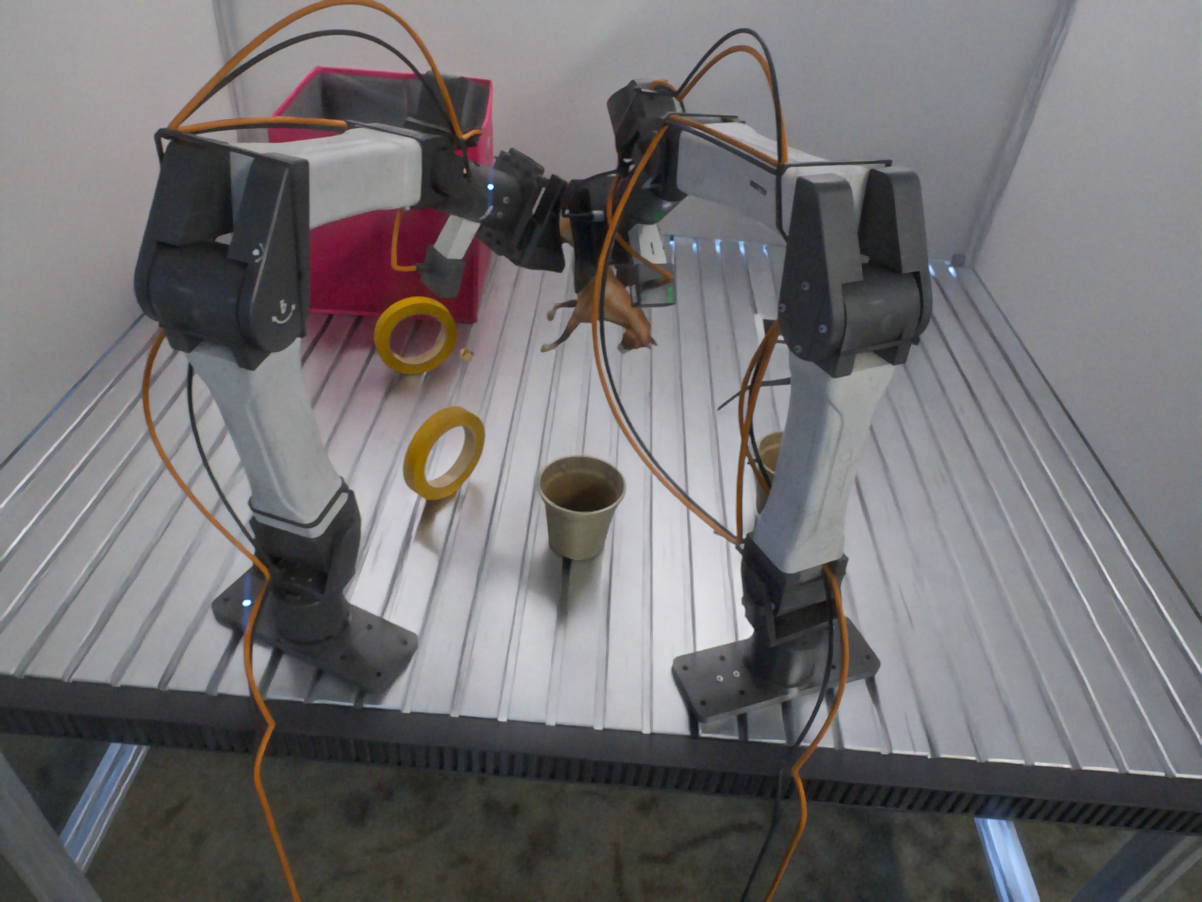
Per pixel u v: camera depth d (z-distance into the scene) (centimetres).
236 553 89.4
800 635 75.4
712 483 102.6
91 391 107.0
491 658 80.1
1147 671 85.1
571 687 78.3
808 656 75.9
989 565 96.5
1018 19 131.9
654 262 85.4
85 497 92.3
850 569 93.1
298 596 75.0
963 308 143.6
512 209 85.9
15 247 94.4
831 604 71.3
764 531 72.5
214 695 75.0
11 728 75.2
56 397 104.1
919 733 77.3
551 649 81.4
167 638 78.9
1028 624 88.8
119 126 112.1
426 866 133.4
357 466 101.7
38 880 105.1
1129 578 95.4
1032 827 146.5
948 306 143.8
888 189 58.0
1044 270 131.2
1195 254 97.7
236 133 146.9
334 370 116.8
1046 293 130.0
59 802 136.5
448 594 85.8
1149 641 88.3
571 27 135.7
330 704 75.2
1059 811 75.1
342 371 114.7
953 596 91.1
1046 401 122.9
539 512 96.2
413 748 74.1
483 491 98.2
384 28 137.1
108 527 89.2
